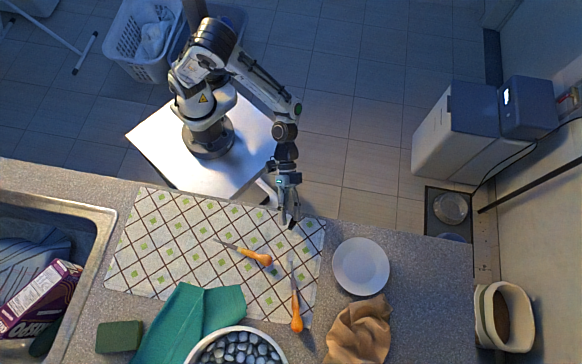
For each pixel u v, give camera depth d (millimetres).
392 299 828
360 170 1965
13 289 904
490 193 1898
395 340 793
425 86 2210
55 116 2056
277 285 833
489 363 1594
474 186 1944
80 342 775
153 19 2264
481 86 1580
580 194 1295
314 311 813
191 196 917
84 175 934
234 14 2113
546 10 1917
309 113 2108
